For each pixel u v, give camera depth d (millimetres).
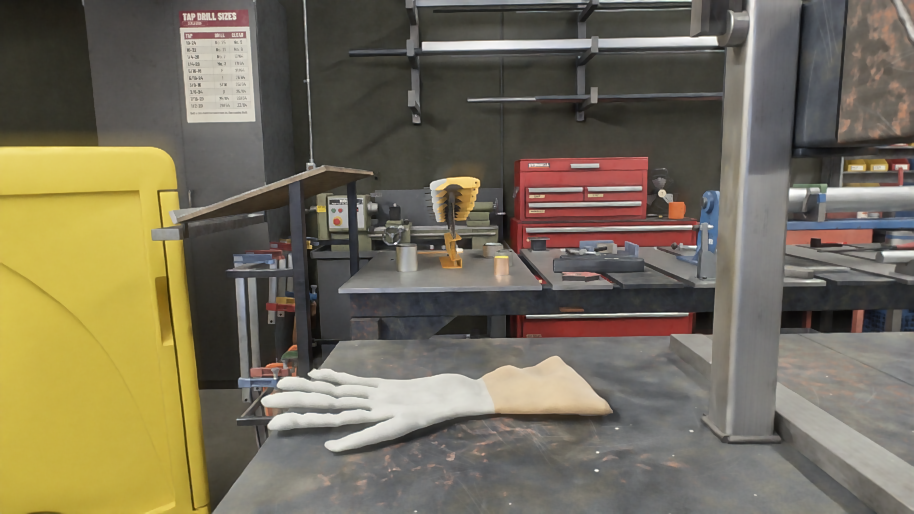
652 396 527
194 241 3124
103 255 1704
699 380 566
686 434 448
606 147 3622
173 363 1824
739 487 370
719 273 443
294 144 3628
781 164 404
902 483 338
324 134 3619
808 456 405
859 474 353
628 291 1461
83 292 1688
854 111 343
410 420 453
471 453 423
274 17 3272
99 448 1771
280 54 3373
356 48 3544
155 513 1851
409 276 1583
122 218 1719
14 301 1618
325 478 390
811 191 1640
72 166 1627
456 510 350
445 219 1927
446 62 3553
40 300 1650
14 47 3552
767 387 428
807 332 3552
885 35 318
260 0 3041
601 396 529
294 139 3624
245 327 1573
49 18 3526
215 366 3224
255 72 2997
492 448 430
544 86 3571
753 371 426
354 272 2166
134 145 3053
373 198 3674
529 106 3589
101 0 2949
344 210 3299
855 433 404
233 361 3220
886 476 346
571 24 3518
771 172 405
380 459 416
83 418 1739
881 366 599
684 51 3392
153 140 3049
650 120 3598
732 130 418
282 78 3405
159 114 3029
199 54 2984
